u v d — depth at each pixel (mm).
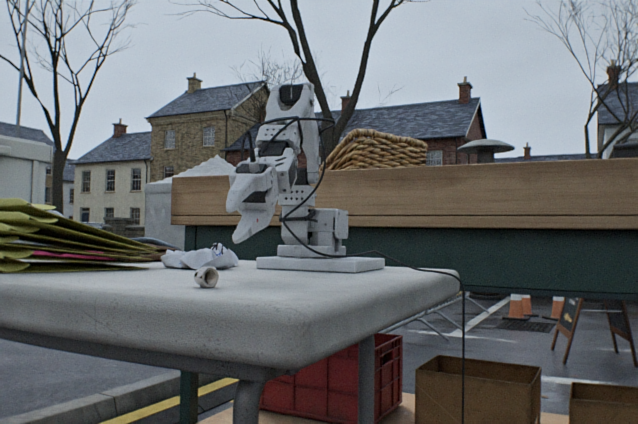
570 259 1148
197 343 395
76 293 455
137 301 424
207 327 392
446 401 1535
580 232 1142
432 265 1281
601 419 1366
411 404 1833
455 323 5007
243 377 439
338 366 1619
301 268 765
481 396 1488
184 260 737
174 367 468
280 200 809
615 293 1108
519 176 1169
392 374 1746
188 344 399
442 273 790
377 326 504
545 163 1147
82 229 704
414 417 1698
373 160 1659
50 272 636
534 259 1181
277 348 367
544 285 1169
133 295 432
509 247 1205
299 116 736
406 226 1278
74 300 451
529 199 1158
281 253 821
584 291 1133
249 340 377
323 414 1634
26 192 1017
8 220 632
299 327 364
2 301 490
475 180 1211
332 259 777
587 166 1110
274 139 698
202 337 393
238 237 569
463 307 779
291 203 805
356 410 1587
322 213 815
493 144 7623
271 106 759
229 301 397
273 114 746
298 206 789
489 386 1479
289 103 793
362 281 602
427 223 1255
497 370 1698
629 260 1096
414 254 1302
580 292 1136
